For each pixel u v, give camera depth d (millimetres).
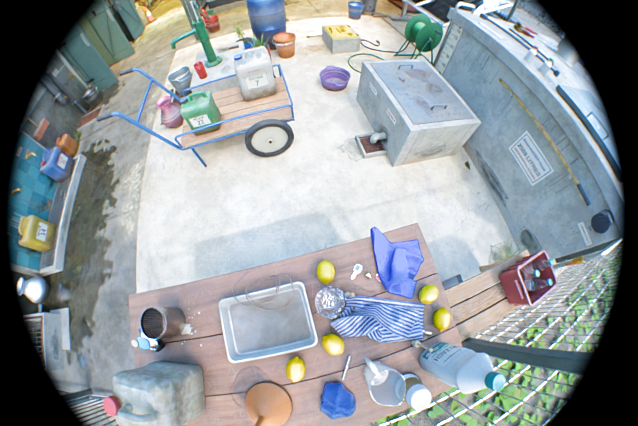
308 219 1562
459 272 1386
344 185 1663
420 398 416
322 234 1517
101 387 1043
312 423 473
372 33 2709
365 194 1631
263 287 623
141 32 3456
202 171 1748
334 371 531
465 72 1467
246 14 3193
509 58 1007
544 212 1126
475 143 1648
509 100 1171
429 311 584
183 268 1432
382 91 1503
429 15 1934
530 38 1208
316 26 2806
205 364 534
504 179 1438
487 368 319
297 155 1781
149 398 326
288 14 3072
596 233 745
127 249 1486
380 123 1705
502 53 1041
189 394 429
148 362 524
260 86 1522
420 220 1544
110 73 2355
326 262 605
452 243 1469
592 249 988
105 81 2424
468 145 1740
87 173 1830
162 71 2509
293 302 602
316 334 537
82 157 1861
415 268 632
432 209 1576
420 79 1546
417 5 2064
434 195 1622
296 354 550
